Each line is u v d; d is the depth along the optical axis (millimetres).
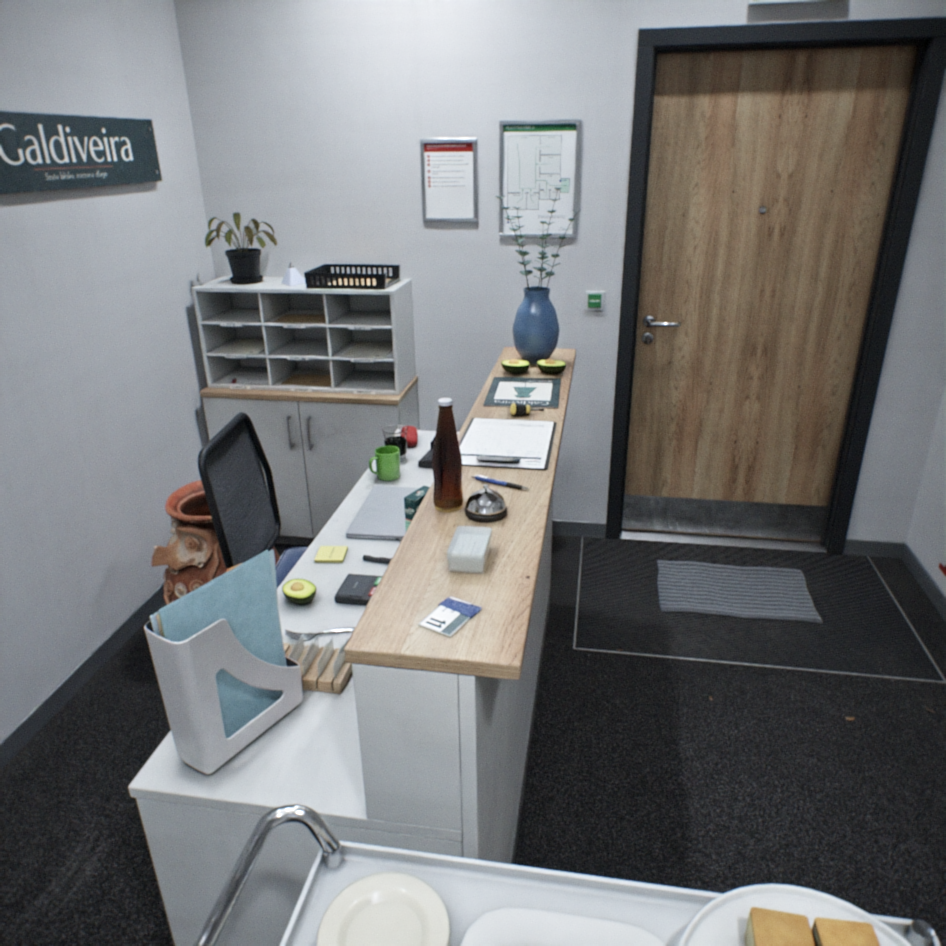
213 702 1267
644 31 2749
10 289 2247
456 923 940
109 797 2201
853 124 2836
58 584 2521
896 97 2779
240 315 3314
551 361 2356
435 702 1099
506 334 3302
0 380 2229
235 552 2218
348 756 1348
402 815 1205
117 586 2839
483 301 3260
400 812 1203
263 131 3129
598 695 2582
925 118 2712
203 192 3275
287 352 3255
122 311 2777
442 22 2859
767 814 2115
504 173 3034
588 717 2483
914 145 2751
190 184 3180
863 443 3218
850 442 3239
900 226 2864
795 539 3545
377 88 2990
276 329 3284
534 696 2448
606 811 2132
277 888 1332
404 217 3174
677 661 2746
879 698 2549
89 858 2012
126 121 2693
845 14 2639
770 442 3379
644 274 3180
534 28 2816
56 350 2451
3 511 2268
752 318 3178
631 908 956
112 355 2734
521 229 3110
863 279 3045
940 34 2606
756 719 2464
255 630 1373
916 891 1892
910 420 3159
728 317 3193
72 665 2613
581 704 2541
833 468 3378
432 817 1195
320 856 1009
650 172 3019
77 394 2562
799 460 3390
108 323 2702
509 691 1591
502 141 2981
